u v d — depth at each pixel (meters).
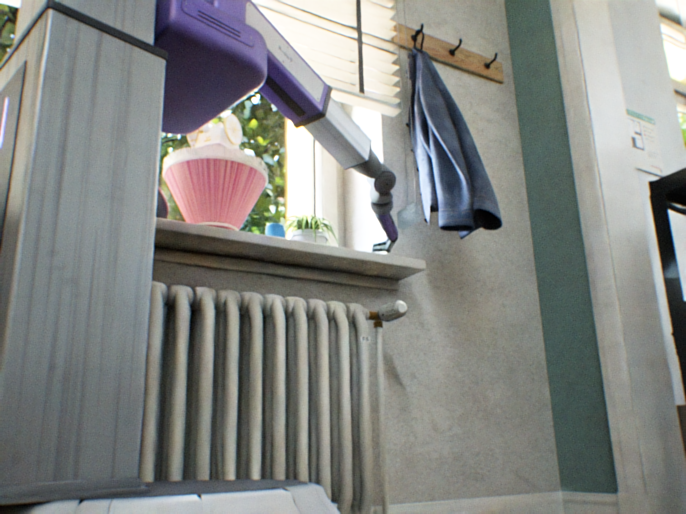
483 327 2.055
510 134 2.382
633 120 2.842
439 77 2.067
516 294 2.174
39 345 0.763
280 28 1.864
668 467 1.853
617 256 1.993
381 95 2.004
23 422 0.732
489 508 1.866
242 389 1.488
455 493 1.828
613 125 2.177
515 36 2.498
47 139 0.827
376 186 1.634
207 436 1.359
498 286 2.139
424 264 1.810
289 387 1.547
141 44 0.963
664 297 2.626
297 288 1.734
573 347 2.070
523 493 1.960
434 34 2.306
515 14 2.514
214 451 1.451
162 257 1.537
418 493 1.764
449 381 1.924
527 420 2.048
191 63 1.124
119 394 0.820
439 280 2.009
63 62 0.867
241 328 1.564
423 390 1.865
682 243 2.806
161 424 1.410
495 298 2.117
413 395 1.842
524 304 2.182
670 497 1.823
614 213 2.045
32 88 0.851
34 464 0.730
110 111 0.902
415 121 2.039
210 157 1.598
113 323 0.836
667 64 3.165
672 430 1.908
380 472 1.719
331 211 2.129
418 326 1.917
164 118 1.304
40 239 0.792
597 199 2.039
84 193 0.847
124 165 0.899
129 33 0.982
